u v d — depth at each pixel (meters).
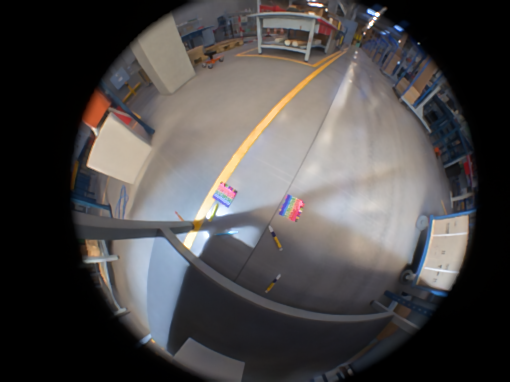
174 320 0.140
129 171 0.430
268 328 0.176
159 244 0.228
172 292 0.187
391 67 1.046
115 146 0.245
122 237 0.107
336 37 0.878
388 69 1.199
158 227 0.247
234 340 0.148
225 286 0.226
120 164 0.331
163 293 0.178
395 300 0.219
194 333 0.134
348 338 0.130
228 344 0.136
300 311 0.226
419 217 0.445
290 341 0.154
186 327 0.139
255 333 0.167
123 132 0.270
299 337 0.160
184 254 0.242
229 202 0.490
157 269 0.203
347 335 0.139
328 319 0.194
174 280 0.202
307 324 0.179
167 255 0.222
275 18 0.381
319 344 0.138
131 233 0.139
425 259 0.217
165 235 0.246
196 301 0.190
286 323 0.183
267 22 0.458
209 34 1.222
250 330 0.171
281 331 0.172
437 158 0.696
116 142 0.242
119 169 0.332
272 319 0.188
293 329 0.174
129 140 0.346
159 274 0.199
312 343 0.144
